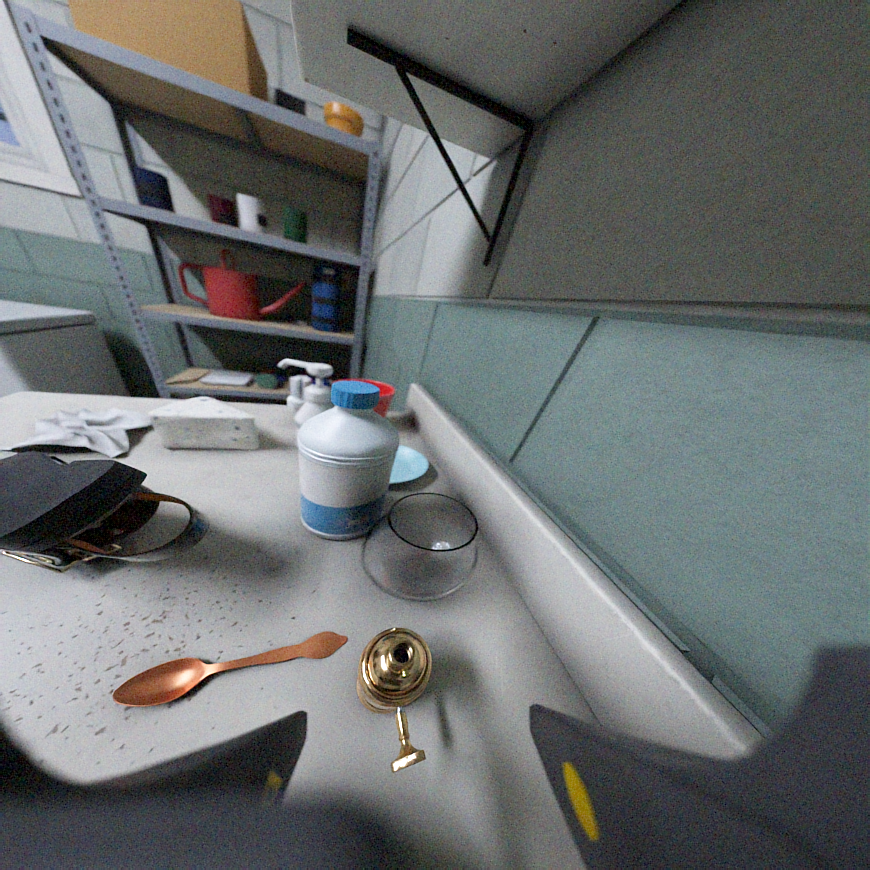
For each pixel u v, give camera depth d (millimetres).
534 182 281
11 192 1080
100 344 1344
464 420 414
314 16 210
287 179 1244
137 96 958
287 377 1777
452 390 449
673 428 161
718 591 141
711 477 145
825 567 111
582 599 190
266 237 1077
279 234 1354
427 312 577
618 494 190
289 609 207
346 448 200
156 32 775
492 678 188
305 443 206
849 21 110
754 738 121
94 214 930
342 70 255
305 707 160
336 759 144
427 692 175
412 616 217
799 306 121
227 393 1428
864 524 103
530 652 208
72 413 377
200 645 178
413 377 658
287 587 221
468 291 408
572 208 235
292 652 181
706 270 150
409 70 233
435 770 146
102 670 159
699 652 150
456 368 437
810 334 118
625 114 195
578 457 221
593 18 178
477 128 299
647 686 150
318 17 210
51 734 136
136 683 154
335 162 1170
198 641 179
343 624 204
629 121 192
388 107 292
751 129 135
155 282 1355
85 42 736
